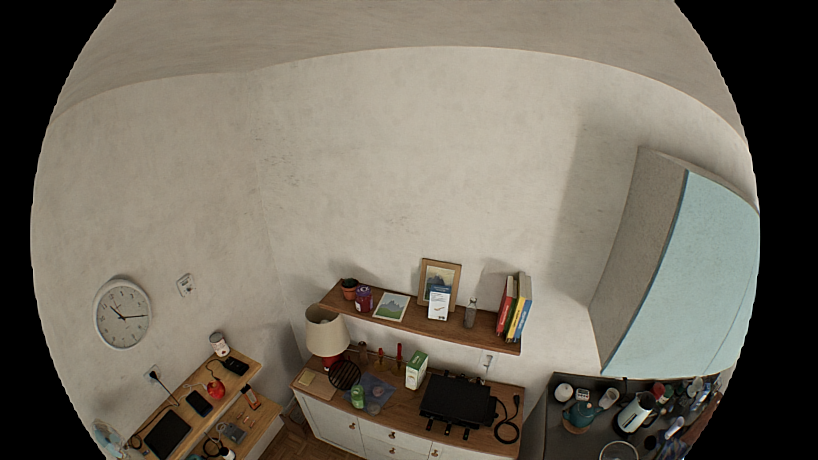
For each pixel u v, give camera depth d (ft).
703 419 1.559
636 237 2.336
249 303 4.740
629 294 2.296
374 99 3.279
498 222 3.400
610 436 2.958
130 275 2.554
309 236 4.633
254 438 3.807
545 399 4.081
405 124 3.290
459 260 3.825
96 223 2.030
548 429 3.388
